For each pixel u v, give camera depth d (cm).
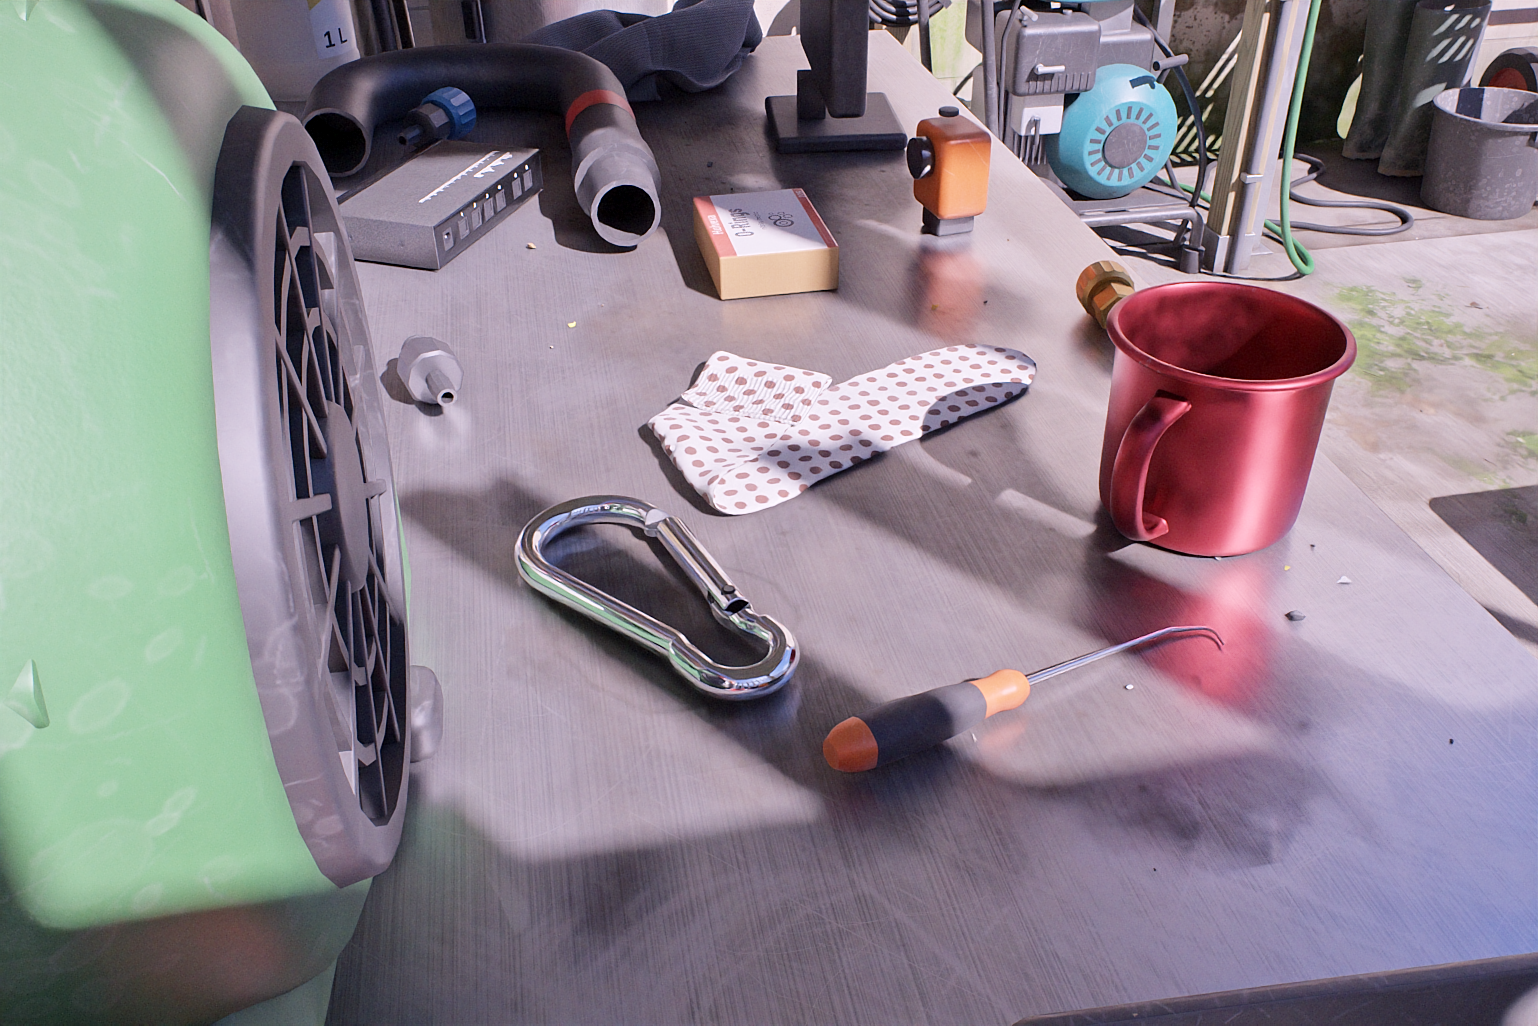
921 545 52.9
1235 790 41.9
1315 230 301.8
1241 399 47.7
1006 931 37.5
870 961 36.7
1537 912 37.9
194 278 22.6
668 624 48.9
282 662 23.3
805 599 50.1
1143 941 37.2
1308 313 52.1
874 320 69.7
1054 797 41.7
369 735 31.5
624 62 98.7
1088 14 264.1
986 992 35.8
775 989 35.9
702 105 100.3
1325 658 47.1
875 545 52.9
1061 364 65.5
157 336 21.3
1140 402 50.1
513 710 45.1
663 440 58.3
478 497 56.0
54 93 21.8
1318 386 48.2
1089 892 38.6
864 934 37.4
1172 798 41.6
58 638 19.8
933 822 40.8
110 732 20.5
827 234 72.7
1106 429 53.4
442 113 90.7
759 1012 35.3
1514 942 37.1
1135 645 47.7
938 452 58.8
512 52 97.1
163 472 21.0
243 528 22.7
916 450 58.9
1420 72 314.6
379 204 76.1
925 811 41.2
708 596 49.0
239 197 24.5
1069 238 78.6
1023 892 38.6
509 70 96.8
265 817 23.5
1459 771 42.5
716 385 62.6
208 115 25.1
